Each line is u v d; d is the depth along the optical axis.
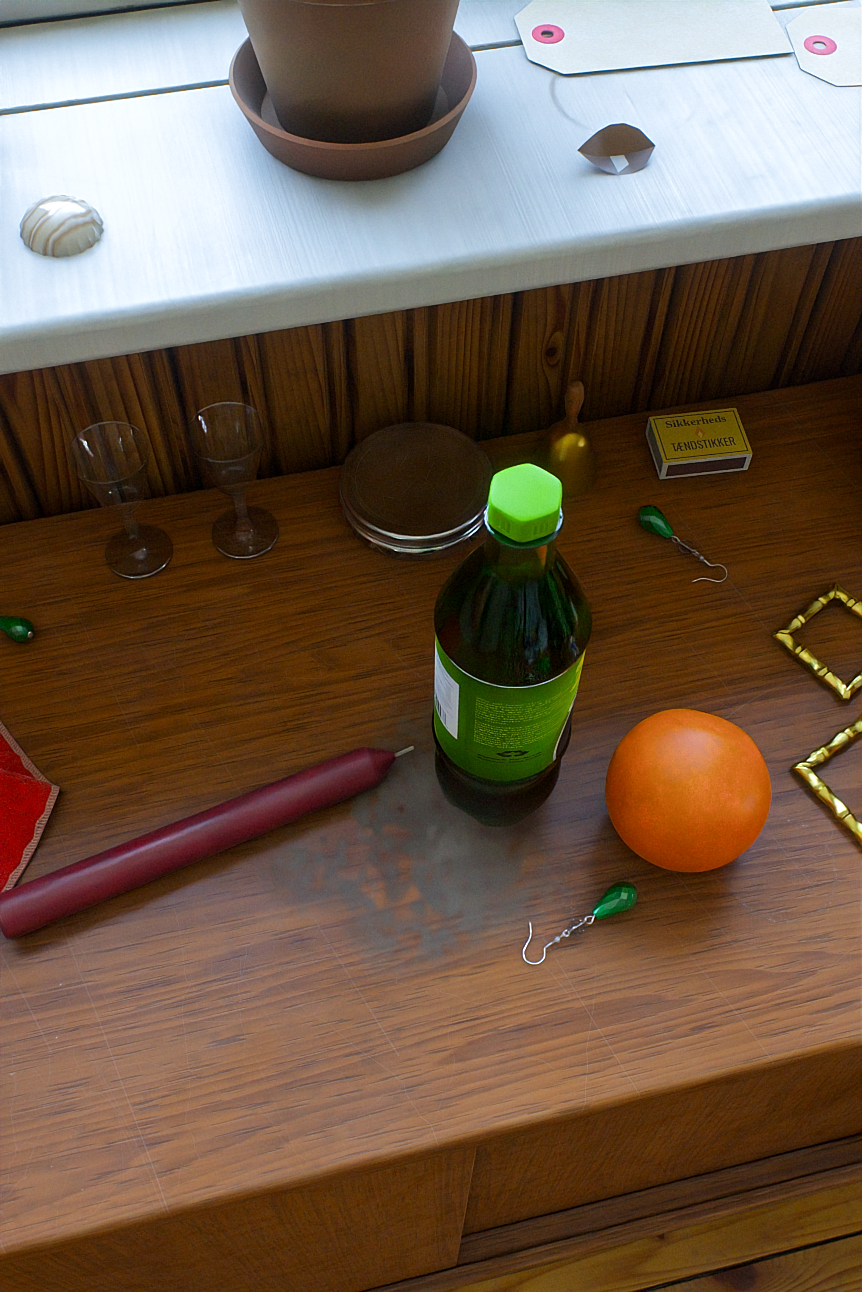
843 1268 1.202
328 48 0.487
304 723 0.666
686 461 0.746
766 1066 0.576
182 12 0.604
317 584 0.714
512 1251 1.007
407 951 0.601
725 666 0.687
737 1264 1.218
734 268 0.733
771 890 0.619
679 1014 0.586
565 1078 0.570
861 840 0.627
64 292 0.502
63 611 0.703
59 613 0.702
